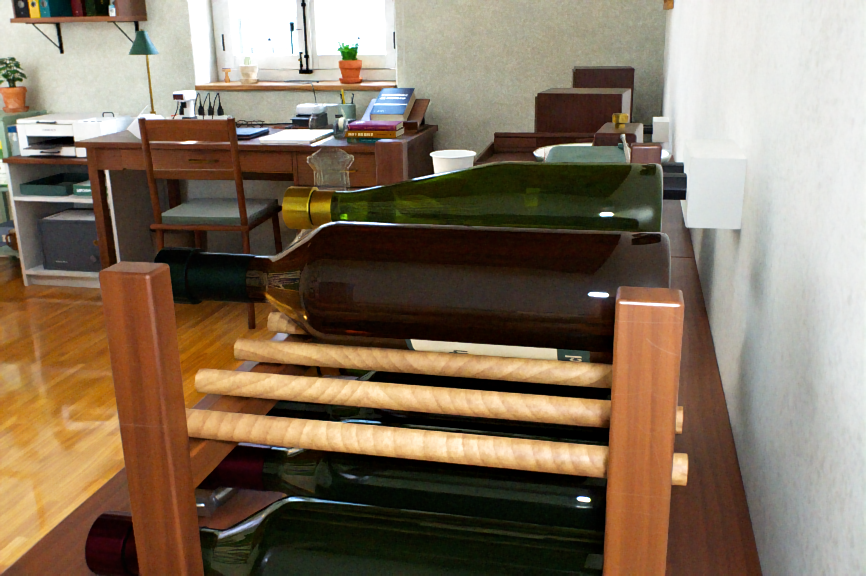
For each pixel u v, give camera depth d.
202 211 3.513
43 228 4.091
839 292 0.388
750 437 0.633
